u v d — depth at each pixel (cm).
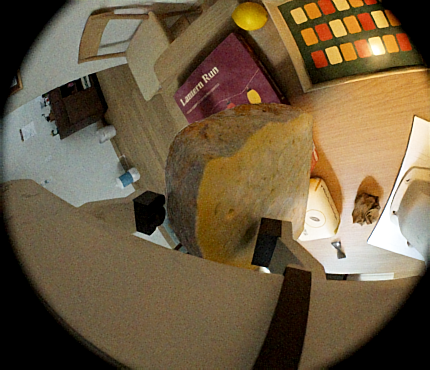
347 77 29.0
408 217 24.5
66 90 241.7
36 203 5.5
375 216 33.2
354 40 24.2
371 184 34.6
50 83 92.3
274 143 10.0
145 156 248.1
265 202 10.2
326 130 36.8
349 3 20.6
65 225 5.0
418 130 22.8
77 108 224.2
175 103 60.2
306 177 13.6
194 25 42.5
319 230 40.4
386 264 37.6
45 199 6.0
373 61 23.9
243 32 36.9
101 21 68.9
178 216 8.6
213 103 47.1
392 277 103.4
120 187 272.6
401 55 19.5
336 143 36.6
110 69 215.1
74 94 220.6
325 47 28.4
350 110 31.8
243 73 38.6
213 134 8.9
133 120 228.4
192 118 53.7
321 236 40.8
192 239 7.6
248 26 30.9
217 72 42.2
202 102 49.0
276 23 27.9
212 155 7.7
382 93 26.0
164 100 176.0
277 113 11.0
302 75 31.5
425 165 23.7
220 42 41.3
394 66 21.5
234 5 34.2
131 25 95.7
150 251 5.0
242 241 9.3
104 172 283.6
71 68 97.1
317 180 40.2
